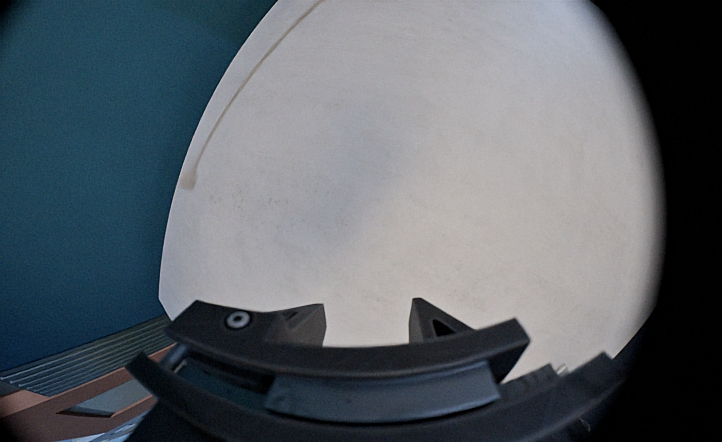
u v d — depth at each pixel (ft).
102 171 1.338
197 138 1.661
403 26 0.708
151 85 1.257
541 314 0.463
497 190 0.644
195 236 1.796
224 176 1.493
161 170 2.030
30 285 0.753
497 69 0.496
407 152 0.869
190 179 1.757
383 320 1.004
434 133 0.783
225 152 1.469
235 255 1.519
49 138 0.641
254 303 1.486
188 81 1.545
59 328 1.248
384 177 0.944
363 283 1.051
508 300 0.611
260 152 1.298
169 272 2.301
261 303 1.447
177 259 2.091
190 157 1.737
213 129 1.531
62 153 0.829
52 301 1.107
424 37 0.669
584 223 0.302
